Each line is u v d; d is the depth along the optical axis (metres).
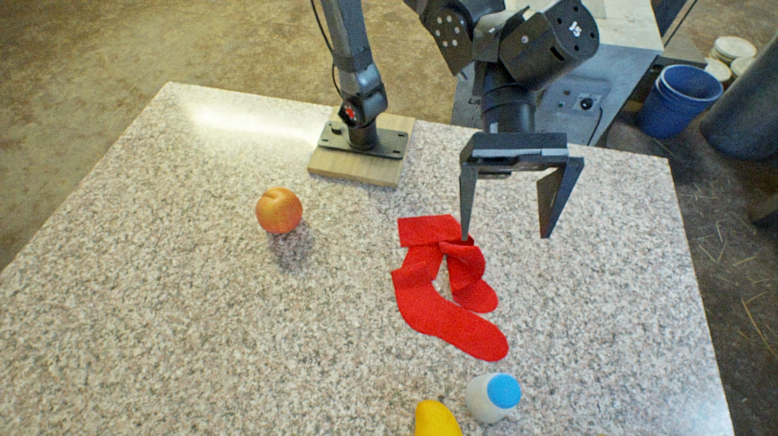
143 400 0.518
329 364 0.543
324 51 2.195
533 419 0.503
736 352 1.248
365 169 0.725
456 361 0.545
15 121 1.878
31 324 0.577
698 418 0.503
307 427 0.499
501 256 0.639
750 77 1.547
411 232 0.662
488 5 0.369
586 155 0.765
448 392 0.522
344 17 0.526
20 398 0.520
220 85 2.027
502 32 0.365
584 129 1.450
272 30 2.319
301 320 0.579
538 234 0.662
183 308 0.590
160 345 0.559
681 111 1.633
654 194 0.710
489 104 0.389
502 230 0.667
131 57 2.171
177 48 2.218
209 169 0.749
